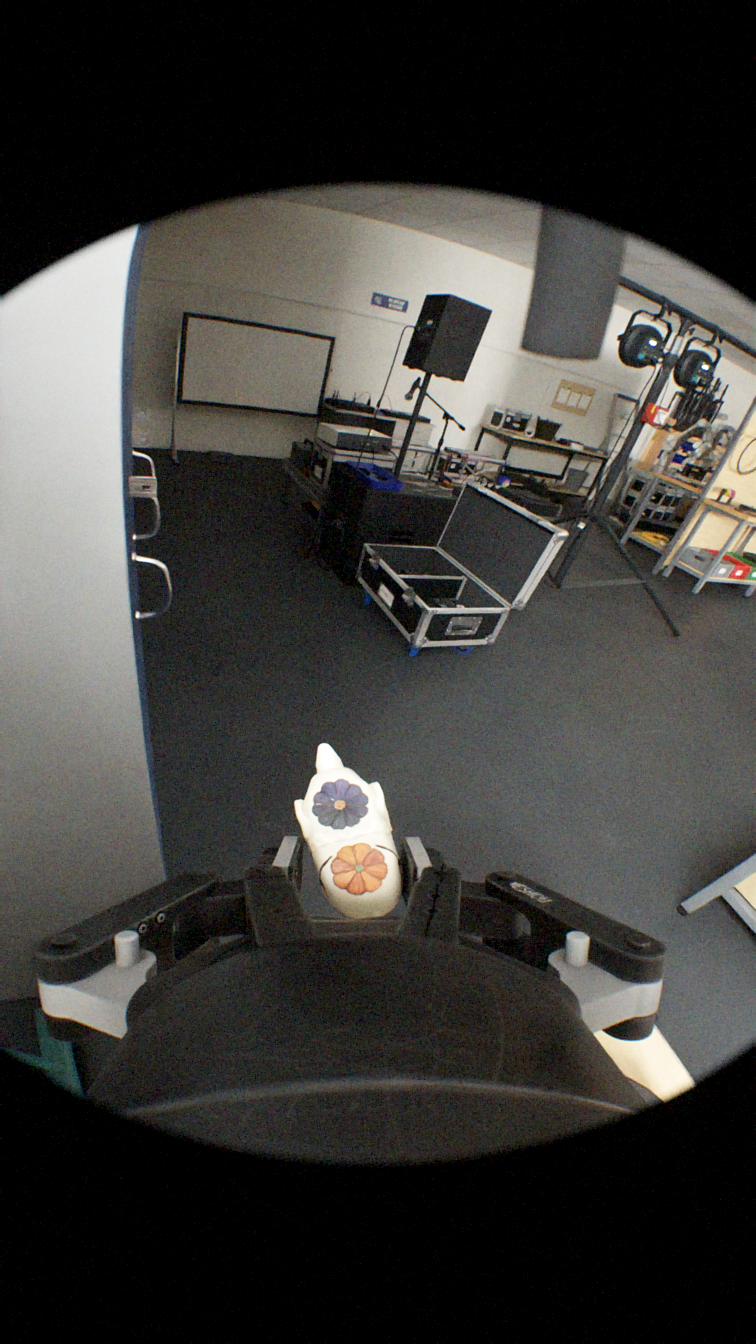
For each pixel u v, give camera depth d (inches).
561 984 3.45
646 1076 11.24
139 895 4.82
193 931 5.20
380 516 100.69
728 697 103.22
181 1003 2.14
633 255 120.39
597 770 73.37
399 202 122.39
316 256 153.86
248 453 199.51
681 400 247.55
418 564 106.43
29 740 16.53
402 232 155.02
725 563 160.77
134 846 23.29
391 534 106.77
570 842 60.36
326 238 149.87
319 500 118.97
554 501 195.50
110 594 13.91
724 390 249.15
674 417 251.62
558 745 76.69
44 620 13.70
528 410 227.30
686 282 128.97
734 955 49.61
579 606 129.22
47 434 10.44
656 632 125.64
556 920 4.52
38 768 17.59
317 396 180.50
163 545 109.67
